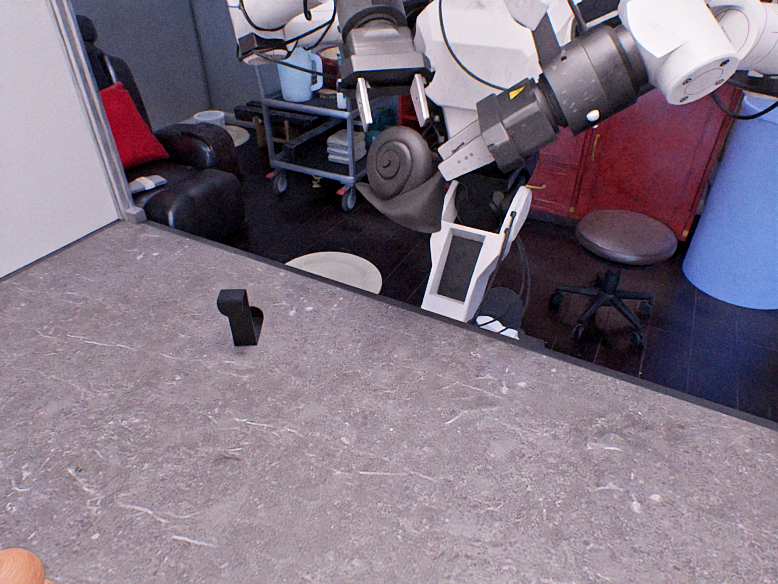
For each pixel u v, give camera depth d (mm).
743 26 536
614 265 1854
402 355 823
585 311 2024
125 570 559
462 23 905
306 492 632
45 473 655
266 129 2871
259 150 3634
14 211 994
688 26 486
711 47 475
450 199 1206
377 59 657
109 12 3188
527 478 646
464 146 587
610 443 687
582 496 626
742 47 540
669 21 494
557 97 529
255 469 658
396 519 604
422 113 668
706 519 602
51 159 1027
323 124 3261
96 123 1054
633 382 778
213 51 3802
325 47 3064
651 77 523
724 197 2107
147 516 608
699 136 2236
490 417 723
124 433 704
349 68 652
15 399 753
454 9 912
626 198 2510
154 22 3470
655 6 502
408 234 2699
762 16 527
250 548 577
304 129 3461
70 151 1055
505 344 842
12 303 936
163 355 826
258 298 944
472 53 908
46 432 706
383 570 557
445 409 735
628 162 2421
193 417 725
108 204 1161
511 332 1559
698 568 557
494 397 752
